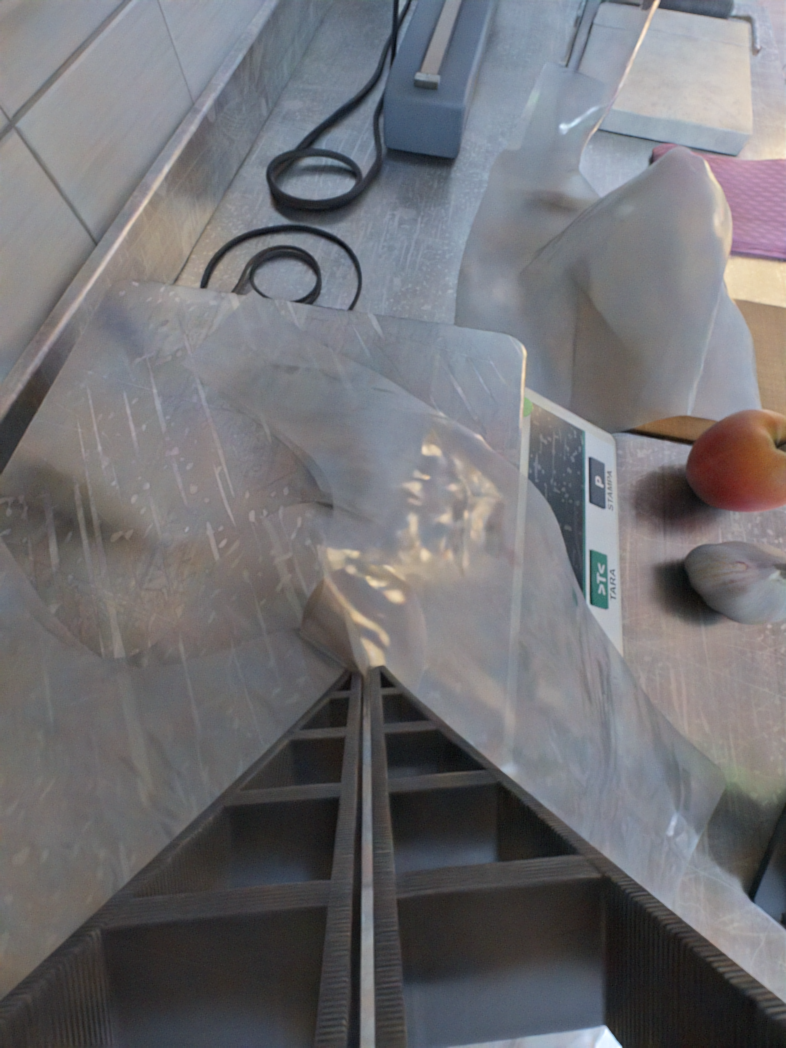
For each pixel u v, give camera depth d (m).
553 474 0.229
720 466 0.244
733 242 0.376
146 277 0.317
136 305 0.205
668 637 0.254
